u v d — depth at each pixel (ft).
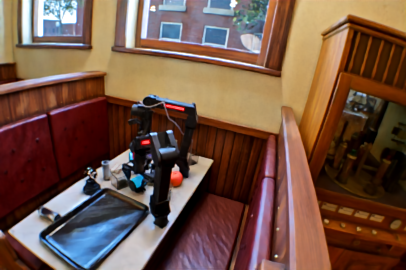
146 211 3.003
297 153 1.978
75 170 4.540
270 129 4.437
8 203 2.920
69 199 2.983
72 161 4.389
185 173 4.095
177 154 2.428
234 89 4.324
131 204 3.171
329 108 2.473
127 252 2.403
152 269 4.575
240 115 4.501
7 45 5.428
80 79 4.175
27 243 2.082
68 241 2.304
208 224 4.275
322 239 0.988
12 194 2.991
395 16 2.923
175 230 5.848
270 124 4.397
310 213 1.175
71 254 2.154
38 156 3.459
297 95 4.023
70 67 5.250
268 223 1.917
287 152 1.981
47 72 5.573
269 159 3.189
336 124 2.475
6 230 3.015
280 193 2.153
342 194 2.801
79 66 5.152
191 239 3.841
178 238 3.809
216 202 4.969
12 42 5.573
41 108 3.468
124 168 3.242
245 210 5.023
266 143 4.214
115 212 2.963
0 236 2.339
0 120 2.694
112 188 3.457
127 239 2.584
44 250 2.086
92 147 4.959
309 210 1.201
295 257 0.871
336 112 2.423
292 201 1.266
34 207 3.696
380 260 3.027
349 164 3.094
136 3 4.369
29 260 2.609
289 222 1.112
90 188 3.177
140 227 2.820
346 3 3.123
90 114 4.620
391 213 2.673
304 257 0.874
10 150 2.847
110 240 2.495
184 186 3.888
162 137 2.457
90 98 4.708
